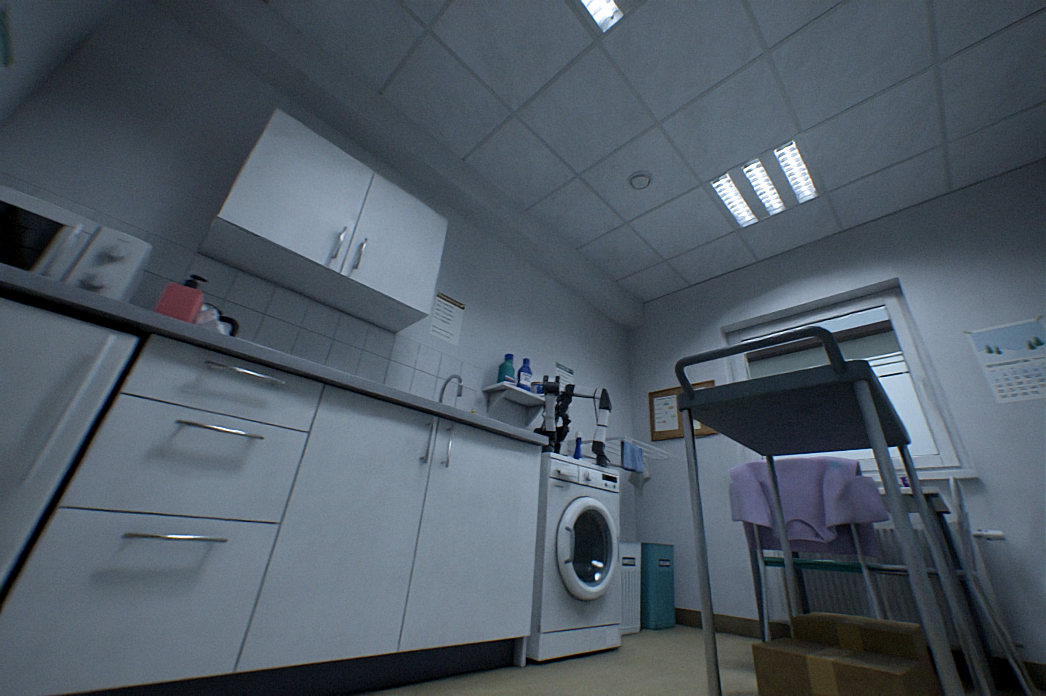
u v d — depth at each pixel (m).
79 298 0.979
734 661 1.974
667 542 3.190
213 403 1.142
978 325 2.430
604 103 2.362
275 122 1.752
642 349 4.024
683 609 2.940
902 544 0.750
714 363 3.464
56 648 0.848
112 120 1.618
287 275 1.818
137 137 1.662
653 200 2.987
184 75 1.849
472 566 1.584
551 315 3.354
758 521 1.678
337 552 1.264
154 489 1.013
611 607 2.068
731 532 2.915
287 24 2.073
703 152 2.607
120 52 1.697
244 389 1.203
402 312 2.053
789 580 1.373
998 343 2.342
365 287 1.871
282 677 1.146
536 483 1.942
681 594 2.988
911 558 0.734
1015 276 2.399
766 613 1.622
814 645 0.949
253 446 1.182
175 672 0.957
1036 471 2.082
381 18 2.045
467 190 2.720
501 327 2.893
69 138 1.512
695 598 2.917
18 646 0.816
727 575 2.835
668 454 3.447
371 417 1.454
